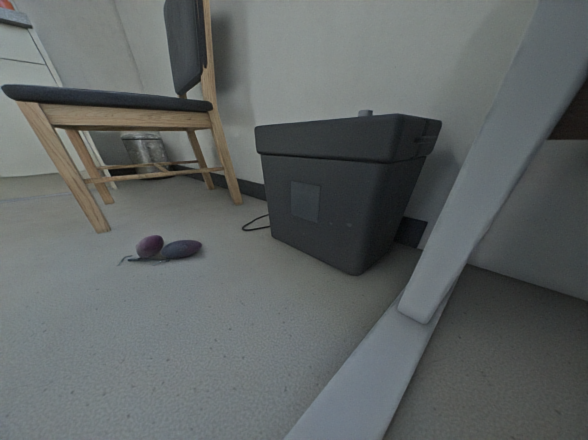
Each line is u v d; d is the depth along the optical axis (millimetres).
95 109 532
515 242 392
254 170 925
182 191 1154
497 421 207
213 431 203
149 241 453
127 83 1462
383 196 315
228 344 289
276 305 355
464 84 356
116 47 1360
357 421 183
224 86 835
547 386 235
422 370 253
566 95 129
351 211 352
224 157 775
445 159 417
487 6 307
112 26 1313
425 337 260
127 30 1312
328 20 467
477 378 244
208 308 351
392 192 334
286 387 238
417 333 265
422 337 259
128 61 1422
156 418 213
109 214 808
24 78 863
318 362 264
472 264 458
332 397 201
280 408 220
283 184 453
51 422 211
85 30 1249
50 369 260
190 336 301
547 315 328
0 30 786
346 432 177
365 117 272
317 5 470
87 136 1055
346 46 462
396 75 418
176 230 656
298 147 371
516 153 154
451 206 197
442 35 351
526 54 133
